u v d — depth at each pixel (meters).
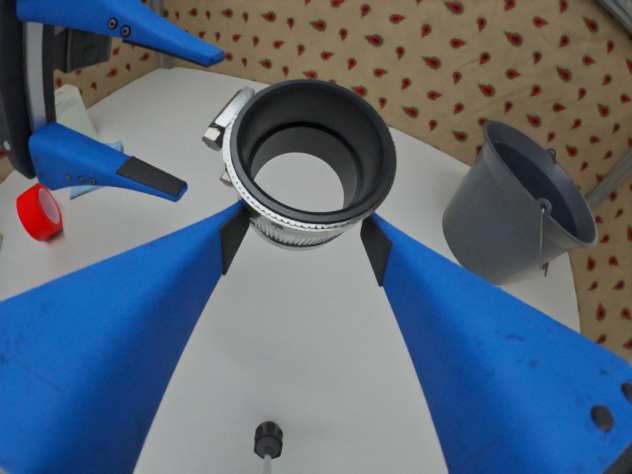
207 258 0.060
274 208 0.071
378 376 0.330
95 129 0.556
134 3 0.050
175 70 0.808
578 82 0.321
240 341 0.334
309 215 0.073
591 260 0.445
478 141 0.609
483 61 0.443
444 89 0.553
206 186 0.482
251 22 0.604
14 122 0.063
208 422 0.263
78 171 0.093
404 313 0.056
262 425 0.241
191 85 0.731
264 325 0.353
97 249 0.367
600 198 0.442
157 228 0.412
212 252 0.063
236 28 0.634
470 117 0.572
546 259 0.322
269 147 0.116
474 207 0.392
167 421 0.251
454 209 0.462
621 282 0.312
